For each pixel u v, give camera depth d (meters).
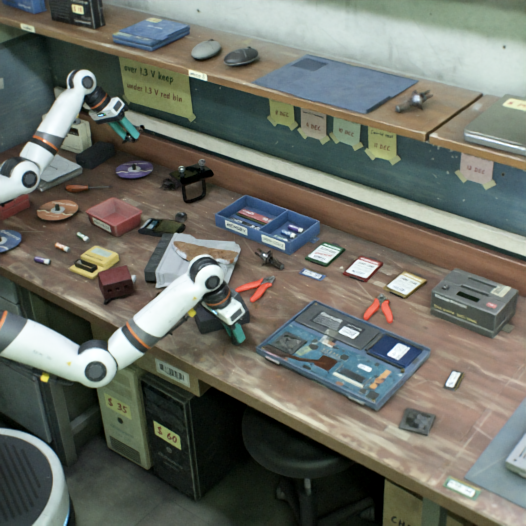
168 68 2.252
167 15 2.559
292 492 2.549
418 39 2.074
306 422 1.842
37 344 1.844
